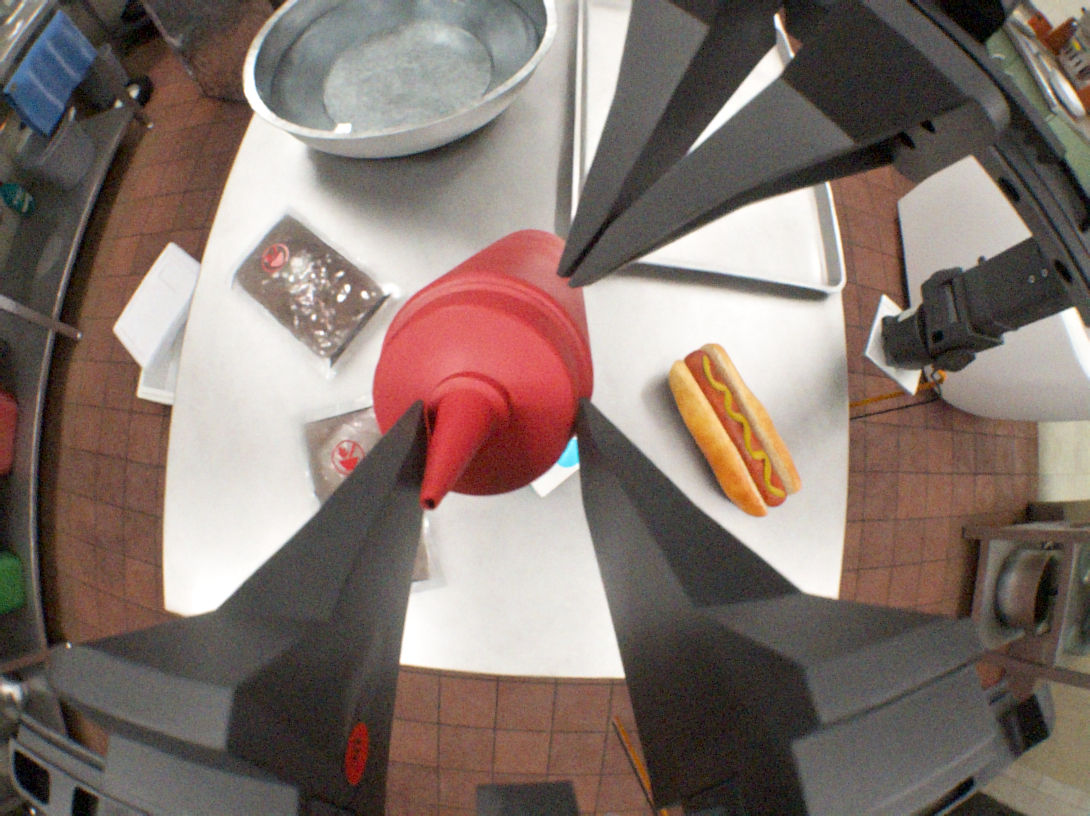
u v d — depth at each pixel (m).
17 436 1.012
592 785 1.179
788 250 0.463
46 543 1.128
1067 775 0.633
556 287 0.128
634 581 0.078
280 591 0.057
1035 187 0.053
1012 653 1.272
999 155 0.056
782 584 0.061
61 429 1.193
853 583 1.307
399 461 0.084
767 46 0.091
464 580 0.403
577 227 0.093
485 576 0.404
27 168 0.871
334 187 0.442
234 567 0.388
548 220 0.450
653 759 0.074
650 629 0.073
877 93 0.051
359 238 0.436
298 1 0.364
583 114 0.464
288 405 0.412
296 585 0.058
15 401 1.014
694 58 0.068
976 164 0.997
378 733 0.070
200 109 1.385
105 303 1.264
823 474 0.436
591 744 1.199
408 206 0.444
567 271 0.099
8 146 0.911
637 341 0.440
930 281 0.347
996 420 1.430
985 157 0.059
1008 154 0.054
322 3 0.391
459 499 0.412
